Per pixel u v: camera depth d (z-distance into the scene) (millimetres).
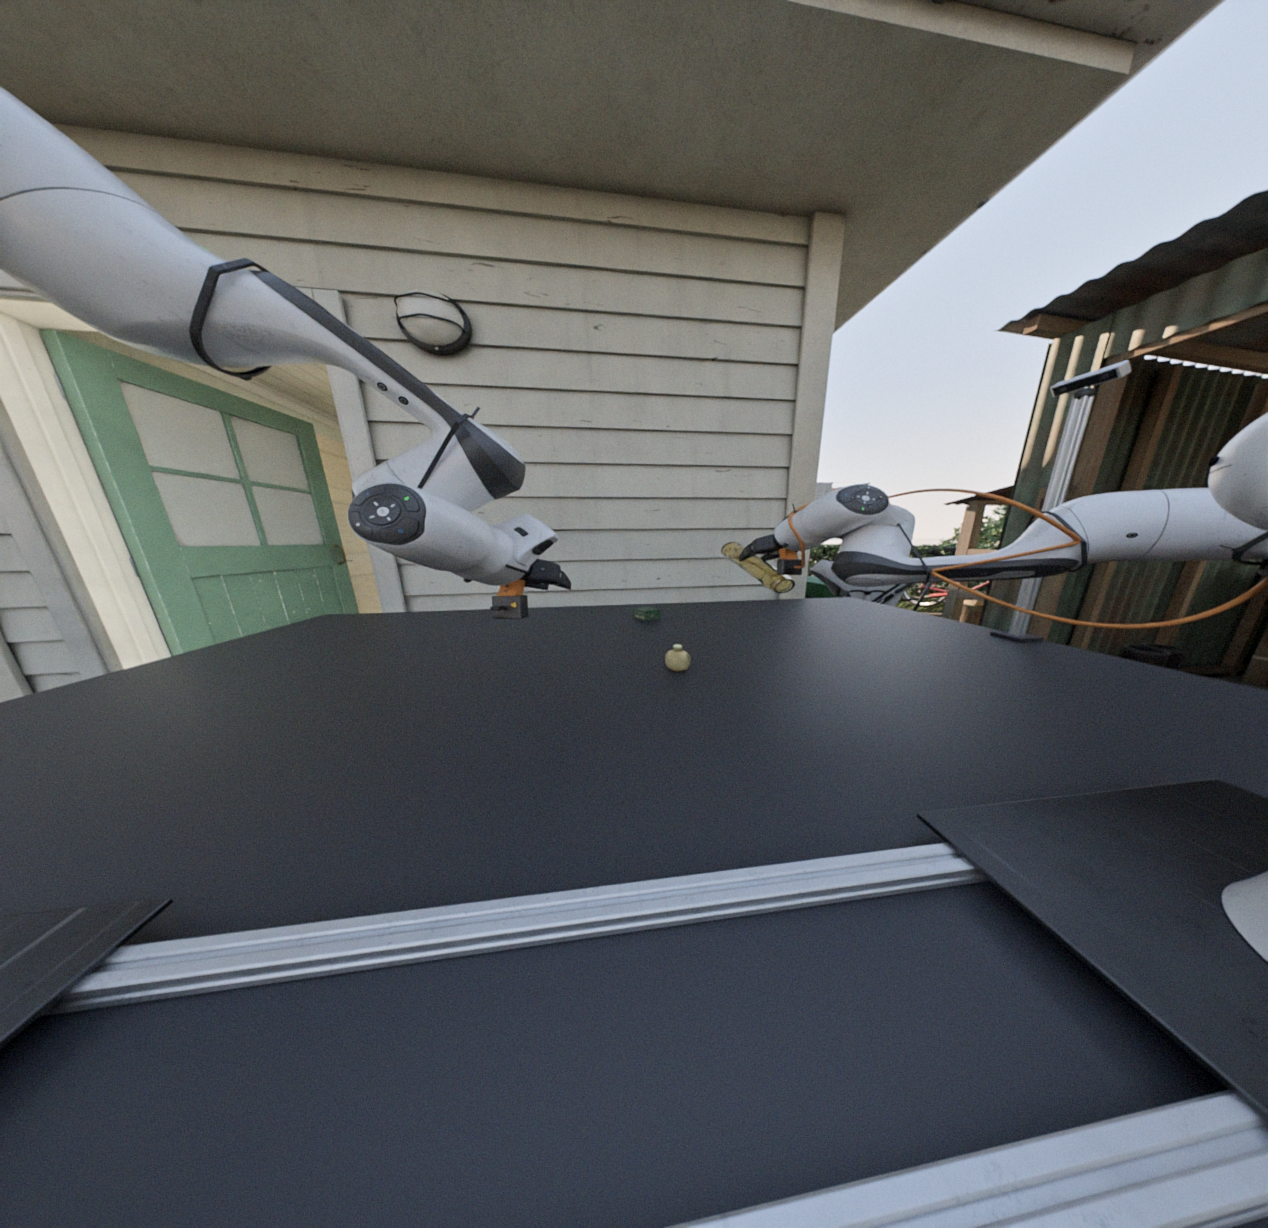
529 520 433
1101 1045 157
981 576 460
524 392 1109
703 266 1082
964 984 179
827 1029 164
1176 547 368
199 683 581
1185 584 1840
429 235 972
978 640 768
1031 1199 115
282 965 180
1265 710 452
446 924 199
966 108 818
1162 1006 156
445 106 803
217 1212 120
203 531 1372
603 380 1124
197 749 393
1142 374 1537
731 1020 167
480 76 752
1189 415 1611
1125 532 381
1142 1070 150
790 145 891
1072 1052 155
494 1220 118
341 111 810
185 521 1317
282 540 1682
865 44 710
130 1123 139
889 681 556
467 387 1084
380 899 226
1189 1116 129
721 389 1180
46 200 195
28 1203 123
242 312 245
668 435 1203
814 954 193
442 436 327
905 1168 127
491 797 314
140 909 202
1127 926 188
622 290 1072
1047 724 424
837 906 218
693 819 287
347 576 2037
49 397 1029
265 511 1607
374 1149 133
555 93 782
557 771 349
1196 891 205
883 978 182
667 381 1152
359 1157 131
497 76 752
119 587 1149
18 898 229
